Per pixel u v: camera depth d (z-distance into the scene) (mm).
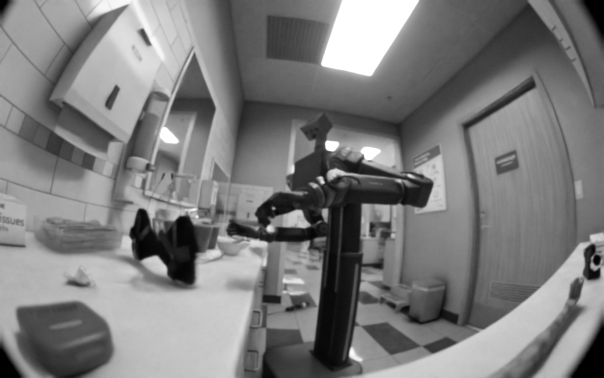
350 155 750
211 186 1505
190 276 289
